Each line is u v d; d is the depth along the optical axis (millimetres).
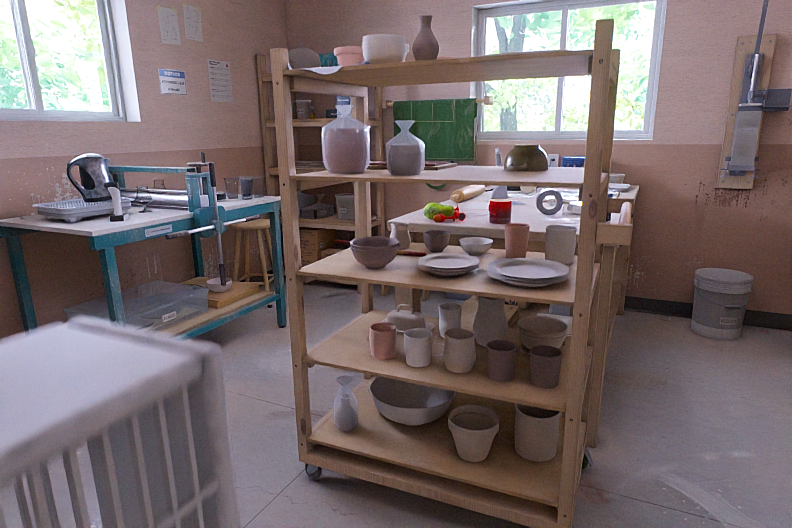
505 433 1824
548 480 1577
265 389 2578
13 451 166
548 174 1498
